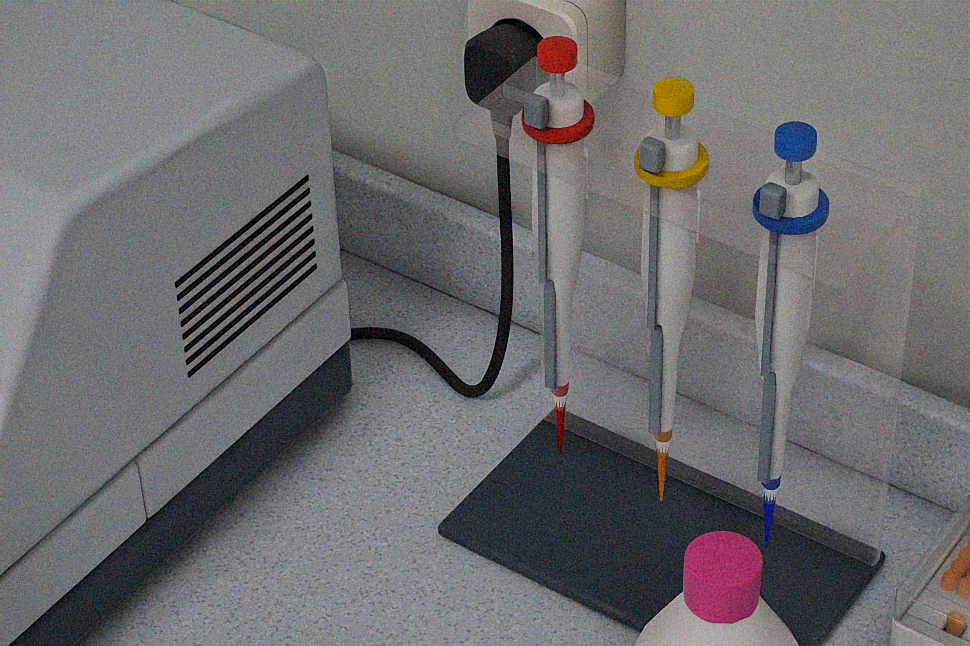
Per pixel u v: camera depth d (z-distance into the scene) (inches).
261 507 48.88
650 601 46.21
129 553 45.93
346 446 50.21
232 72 44.50
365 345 52.68
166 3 46.67
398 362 52.22
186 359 45.18
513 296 52.54
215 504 47.92
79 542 44.38
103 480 44.32
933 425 47.21
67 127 42.66
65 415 42.58
